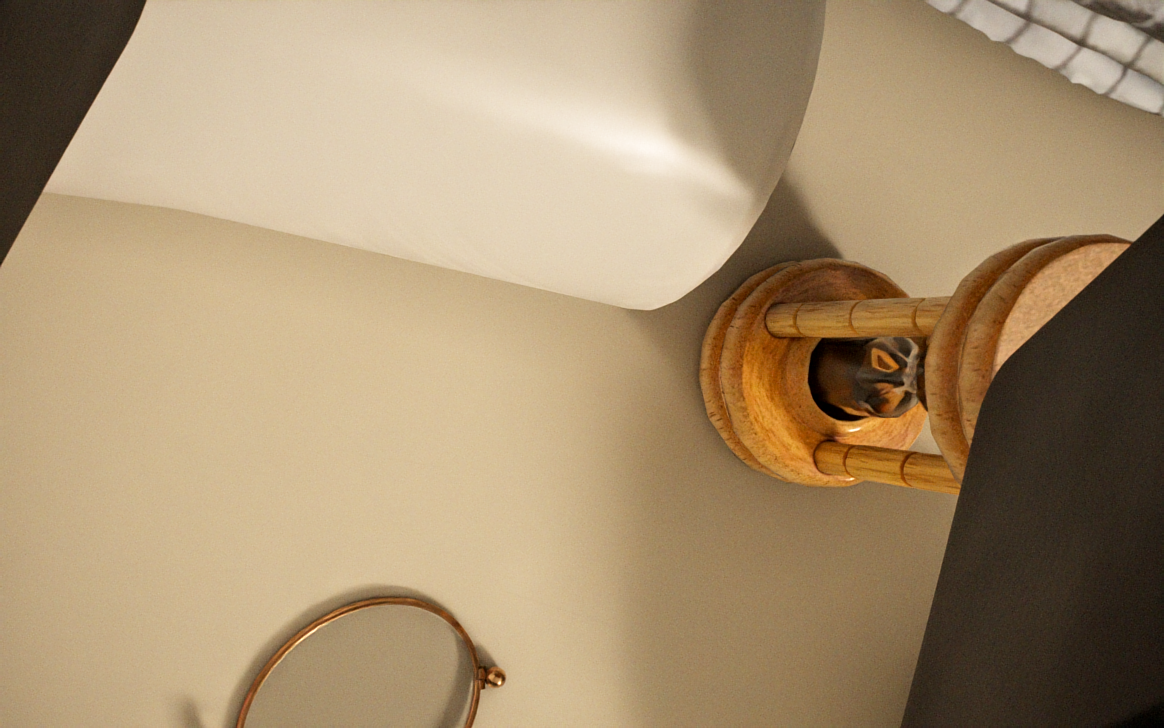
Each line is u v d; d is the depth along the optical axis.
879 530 0.285
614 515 0.272
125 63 0.188
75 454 0.250
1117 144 0.297
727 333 0.264
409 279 0.263
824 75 0.281
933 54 0.287
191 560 0.254
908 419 0.267
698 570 0.276
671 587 0.275
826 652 0.283
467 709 0.266
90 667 0.250
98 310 0.250
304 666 0.259
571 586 0.271
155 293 0.253
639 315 0.273
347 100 0.198
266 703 0.258
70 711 0.250
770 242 0.279
